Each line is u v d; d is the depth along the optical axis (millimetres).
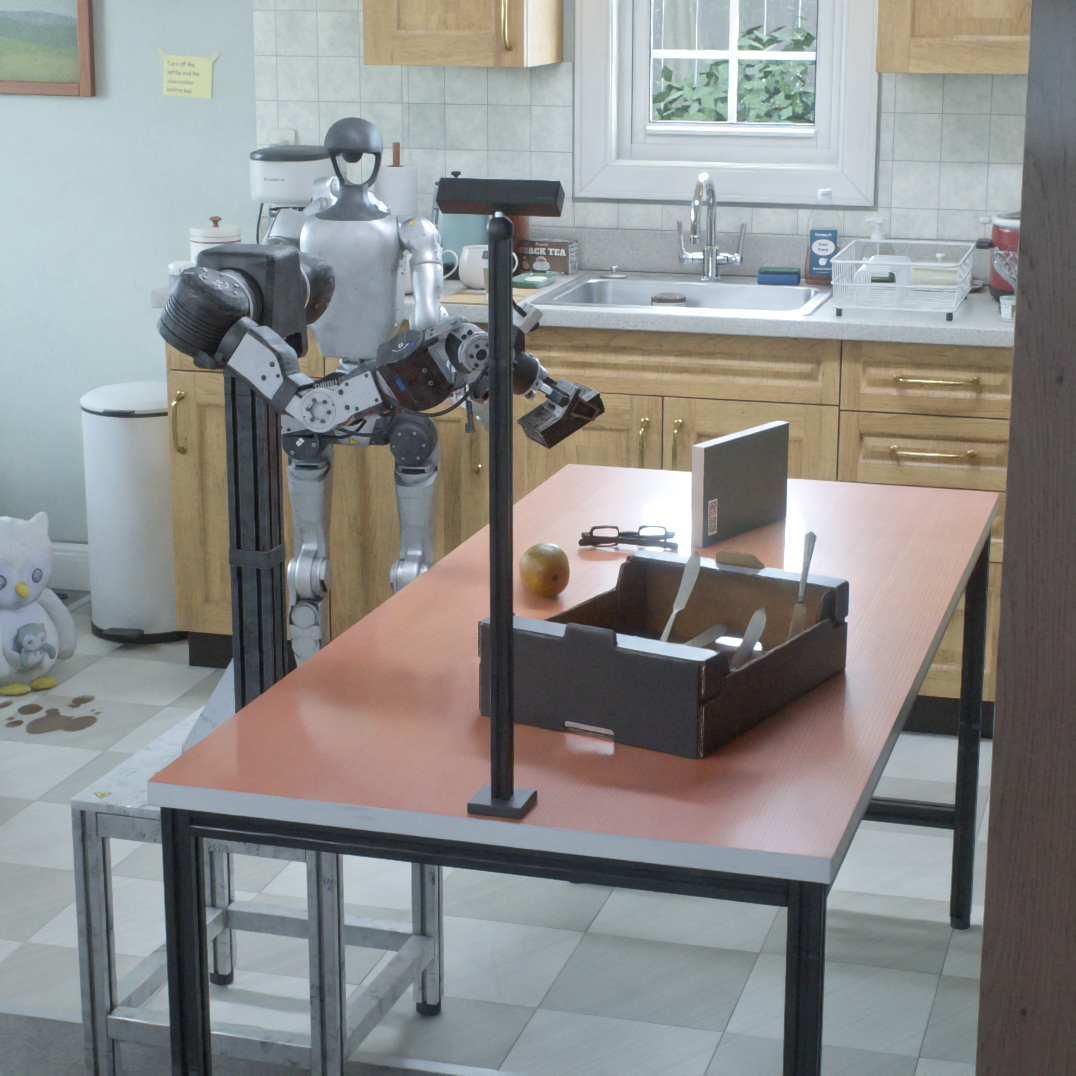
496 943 3906
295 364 3079
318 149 5313
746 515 3534
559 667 2615
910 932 3952
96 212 5804
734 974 3788
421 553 4839
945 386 4711
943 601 3166
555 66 5379
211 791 2455
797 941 2309
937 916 4018
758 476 3545
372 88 5516
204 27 5606
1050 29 1975
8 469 6052
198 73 5636
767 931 3955
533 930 3957
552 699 2629
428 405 3015
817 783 2472
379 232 4604
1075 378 2039
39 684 5233
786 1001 2329
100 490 5530
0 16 5741
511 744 2386
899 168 5215
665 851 2317
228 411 3250
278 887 4139
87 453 5549
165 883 2512
